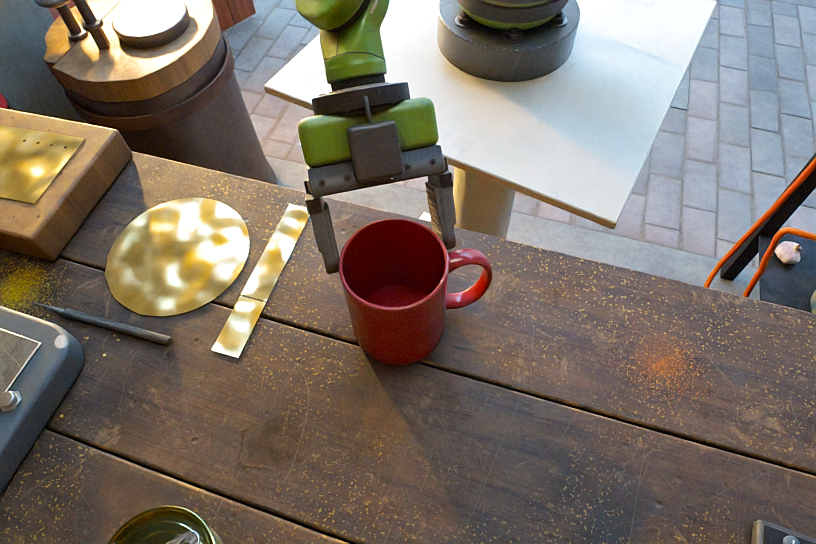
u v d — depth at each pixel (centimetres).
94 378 45.9
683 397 43.5
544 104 64.2
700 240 156.0
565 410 43.3
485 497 39.9
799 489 39.4
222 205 55.6
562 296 48.8
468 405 43.7
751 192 165.3
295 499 40.3
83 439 43.1
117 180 58.1
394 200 167.0
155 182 57.8
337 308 48.8
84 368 46.4
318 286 50.1
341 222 54.1
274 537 38.8
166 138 122.6
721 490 39.6
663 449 41.4
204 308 49.3
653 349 45.8
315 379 45.3
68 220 52.8
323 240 39.2
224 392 44.9
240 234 53.5
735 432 41.8
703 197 164.3
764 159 172.0
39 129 57.0
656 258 152.9
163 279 50.9
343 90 36.7
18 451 41.3
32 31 122.6
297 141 182.4
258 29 218.1
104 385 45.5
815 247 129.0
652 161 173.1
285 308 49.0
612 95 64.8
